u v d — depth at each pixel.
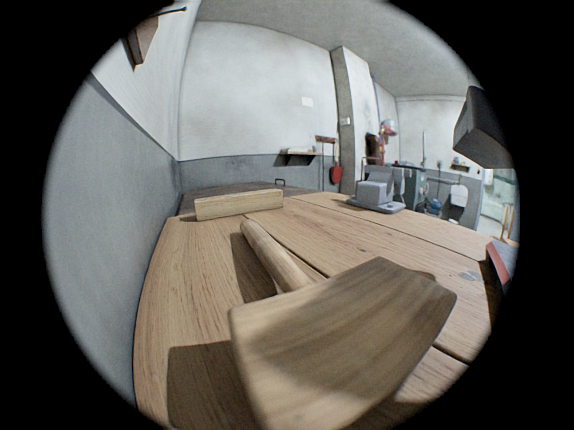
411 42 0.663
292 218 0.383
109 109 0.080
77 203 0.052
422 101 1.947
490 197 2.365
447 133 1.741
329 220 0.360
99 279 0.067
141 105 0.182
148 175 0.276
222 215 0.409
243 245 0.262
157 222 0.318
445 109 1.558
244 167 1.406
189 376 0.064
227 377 0.070
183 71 0.860
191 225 0.360
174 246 0.256
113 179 0.118
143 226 0.216
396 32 0.625
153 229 0.276
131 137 0.165
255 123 1.340
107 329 0.051
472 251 0.153
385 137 2.459
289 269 0.140
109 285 0.080
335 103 1.716
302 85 1.441
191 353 0.084
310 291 0.083
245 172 1.422
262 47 1.090
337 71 1.519
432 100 1.729
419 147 2.426
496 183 1.971
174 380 0.056
